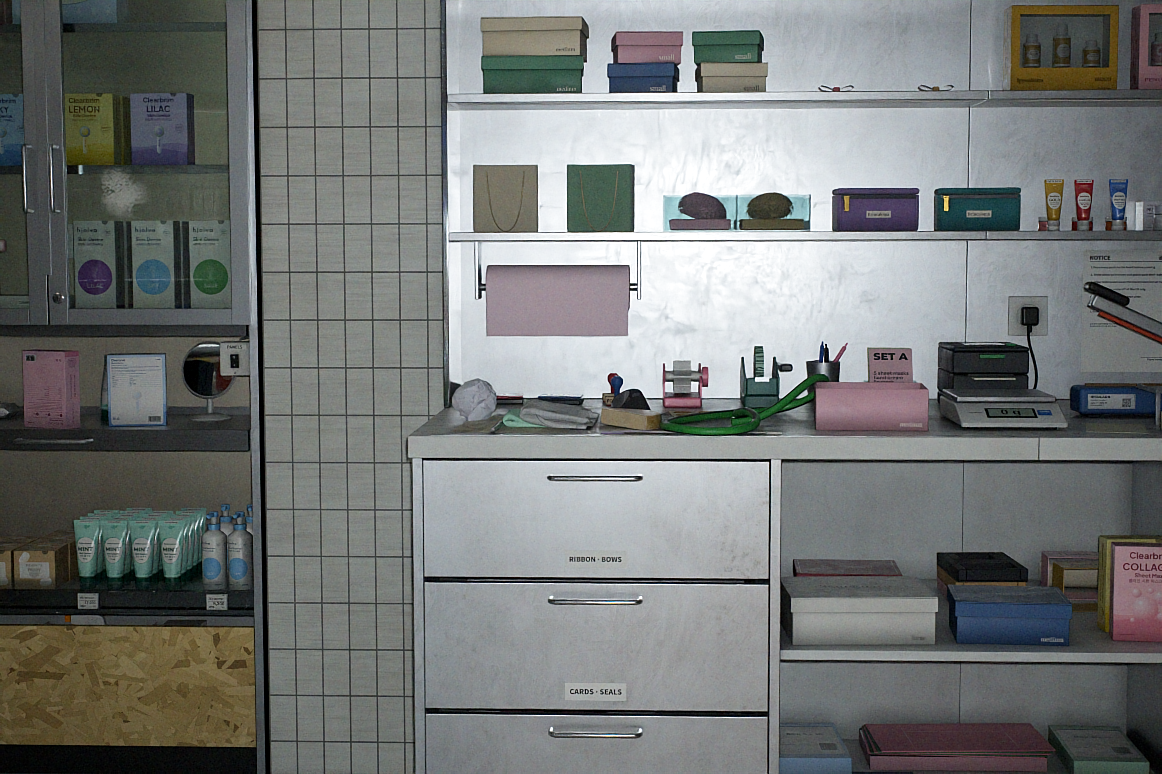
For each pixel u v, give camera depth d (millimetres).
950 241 3657
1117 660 3044
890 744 3569
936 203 3528
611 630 3053
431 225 3727
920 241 3660
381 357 3756
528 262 3702
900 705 3746
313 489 3787
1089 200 3514
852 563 3479
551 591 3052
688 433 2993
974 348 3391
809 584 3216
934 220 3571
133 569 3960
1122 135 3623
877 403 3071
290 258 3747
